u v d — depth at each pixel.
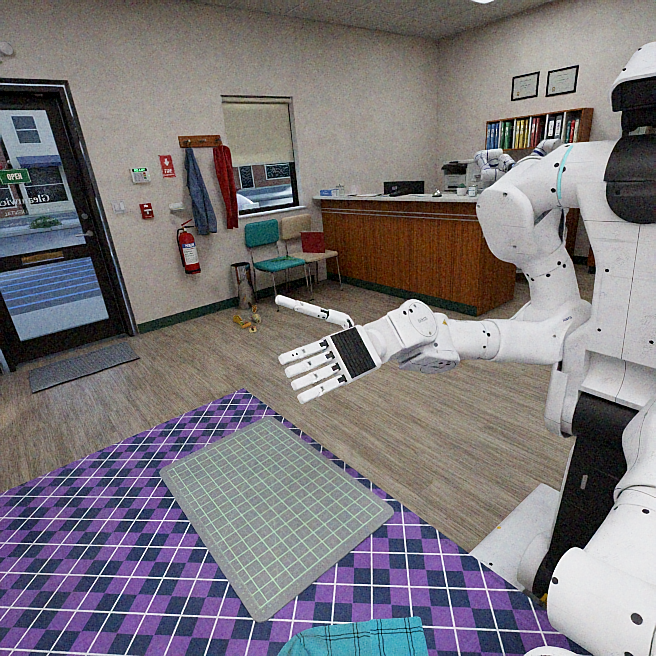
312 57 4.428
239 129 4.187
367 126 5.128
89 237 3.640
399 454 2.081
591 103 4.403
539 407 2.352
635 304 0.635
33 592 0.667
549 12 4.453
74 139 3.296
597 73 4.286
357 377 0.619
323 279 5.290
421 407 2.450
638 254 0.605
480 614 0.579
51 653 0.578
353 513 0.759
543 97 4.741
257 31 3.995
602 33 4.158
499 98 5.124
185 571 0.680
